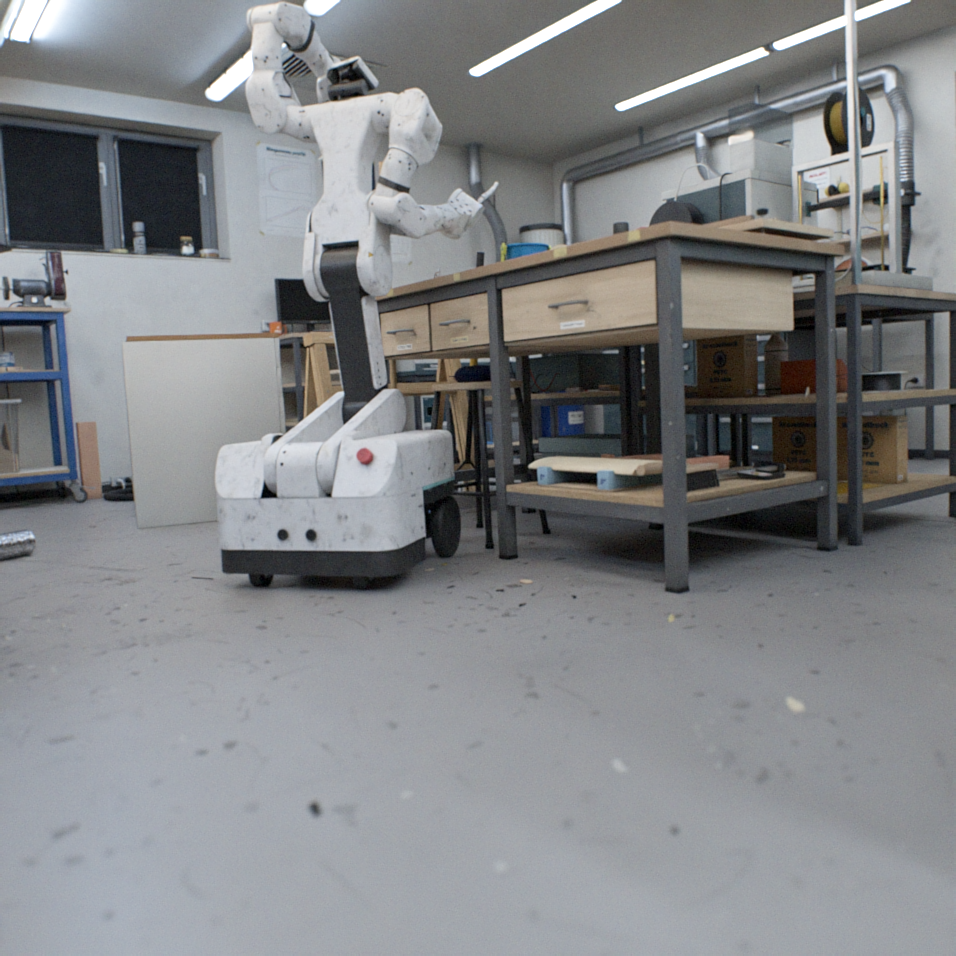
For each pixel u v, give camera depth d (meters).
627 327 2.177
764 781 1.024
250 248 5.565
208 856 0.910
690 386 3.457
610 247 2.019
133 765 1.153
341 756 1.158
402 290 2.749
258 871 0.877
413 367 5.486
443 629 1.771
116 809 1.026
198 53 4.510
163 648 1.718
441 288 2.612
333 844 0.926
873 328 4.349
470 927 0.768
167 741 1.234
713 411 2.782
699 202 2.948
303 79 4.947
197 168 5.500
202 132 5.393
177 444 3.516
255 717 1.317
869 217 5.020
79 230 5.092
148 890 0.847
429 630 1.768
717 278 2.069
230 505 2.203
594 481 2.391
